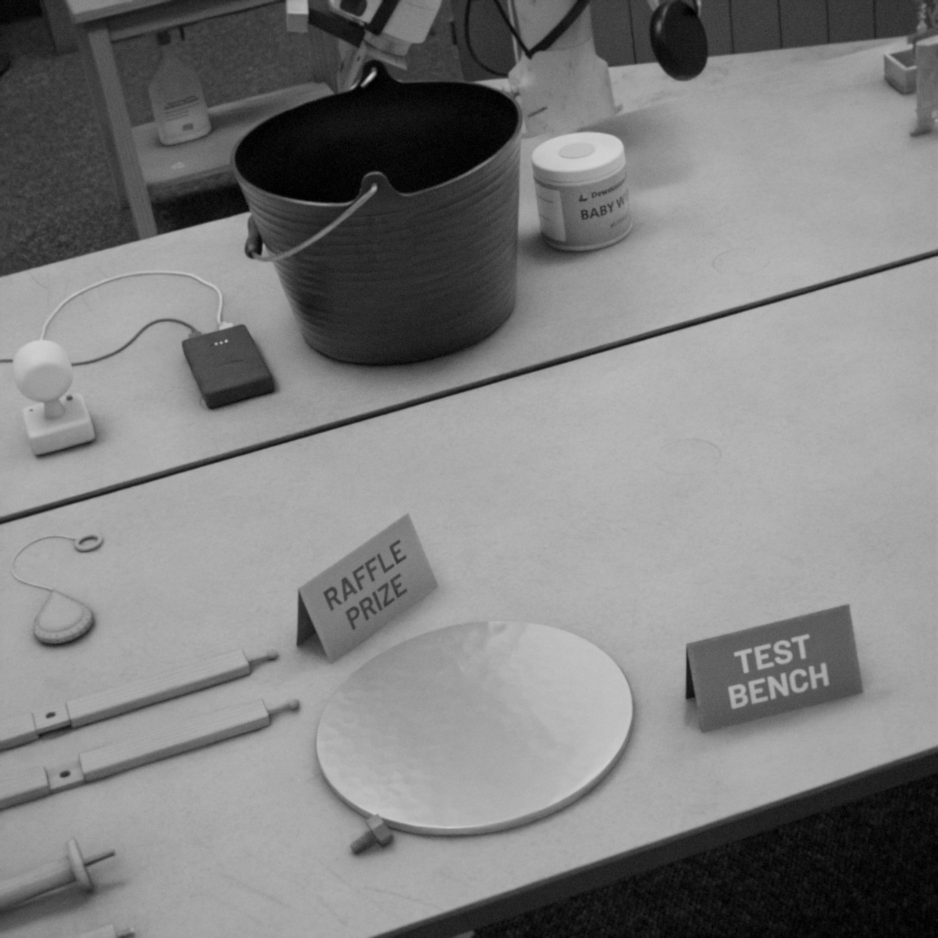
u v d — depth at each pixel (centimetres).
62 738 179.0
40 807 171.4
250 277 252.2
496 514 199.3
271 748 173.6
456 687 175.4
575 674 174.6
